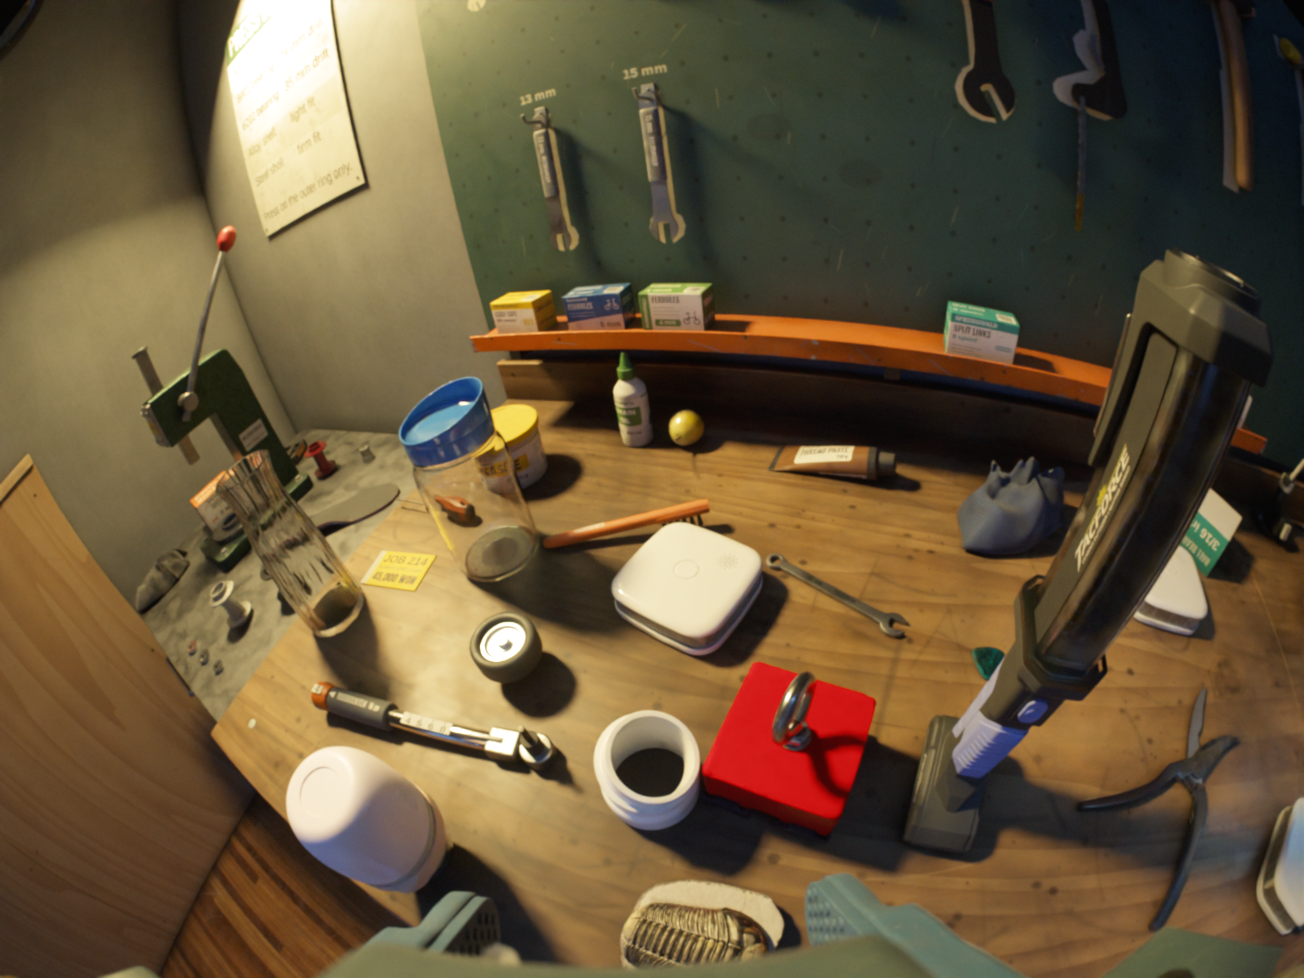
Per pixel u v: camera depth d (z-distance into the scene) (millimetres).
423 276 752
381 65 487
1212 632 287
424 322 821
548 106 483
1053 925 179
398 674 424
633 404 617
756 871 270
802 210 486
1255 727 192
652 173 503
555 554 525
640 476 610
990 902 211
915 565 446
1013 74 278
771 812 278
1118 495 121
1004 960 176
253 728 377
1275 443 311
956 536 465
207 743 978
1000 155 349
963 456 563
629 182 530
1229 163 169
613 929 249
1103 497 133
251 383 1086
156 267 701
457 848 297
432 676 420
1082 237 357
